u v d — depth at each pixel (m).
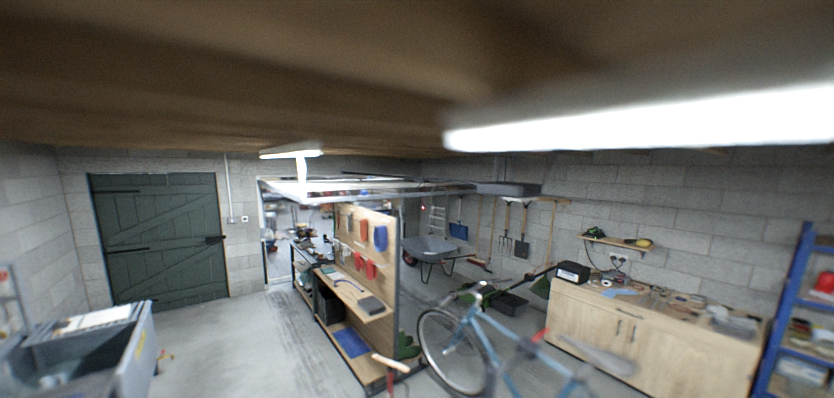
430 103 0.887
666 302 2.023
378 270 2.170
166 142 1.820
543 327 2.902
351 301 2.154
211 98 0.561
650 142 2.269
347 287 2.397
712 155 2.026
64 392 1.224
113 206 2.700
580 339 2.335
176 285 3.101
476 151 2.327
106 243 2.716
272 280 3.946
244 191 3.309
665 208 2.262
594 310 2.225
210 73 0.553
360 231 2.237
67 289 2.359
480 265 3.802
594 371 2.286
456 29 0.355
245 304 3.266
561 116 0.373
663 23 0.419
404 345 2.233
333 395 2.005
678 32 0.446
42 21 0.425
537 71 0.472
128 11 0.206
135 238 2.834
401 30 0.310
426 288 3.772
